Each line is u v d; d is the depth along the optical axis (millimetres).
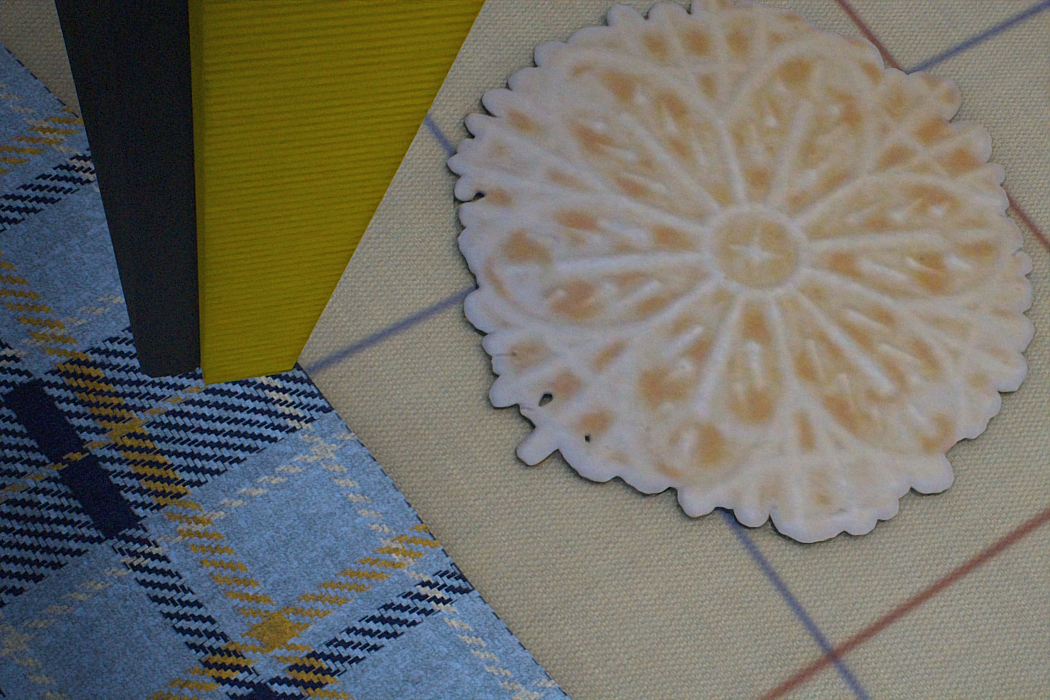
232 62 57
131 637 361
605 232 423
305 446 385
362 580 374
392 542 379
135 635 361
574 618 382
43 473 372
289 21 56
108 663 358
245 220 64
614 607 385
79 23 69
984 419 421
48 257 393
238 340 71
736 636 388
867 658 392
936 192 448
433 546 381
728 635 387
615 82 442
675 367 410
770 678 385
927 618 399
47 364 382
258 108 59
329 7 56
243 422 385
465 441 395
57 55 416
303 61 58
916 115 457
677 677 381
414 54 59
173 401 384
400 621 372
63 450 375
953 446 418
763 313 422
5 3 420
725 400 409
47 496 370
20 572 362
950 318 432
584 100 438
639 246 423
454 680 369
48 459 373
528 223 420
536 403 399
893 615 397
